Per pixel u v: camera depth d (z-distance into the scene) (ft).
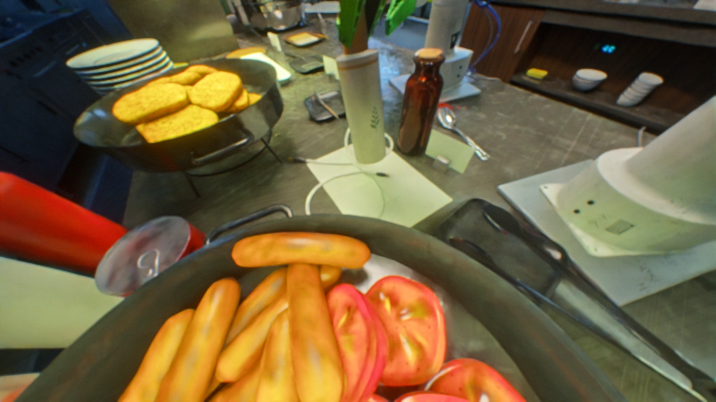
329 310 0.423
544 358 0.369
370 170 1.308
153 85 1.086
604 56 3.976
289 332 0.358
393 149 1.421
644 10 3.069
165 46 2.898
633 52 3.677
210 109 1.060
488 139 1.405
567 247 0.874
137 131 1.219
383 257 0.611
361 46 0.719
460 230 0.975
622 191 0.740
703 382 0.576
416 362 0.361
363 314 0.350
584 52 4.171
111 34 14.326
